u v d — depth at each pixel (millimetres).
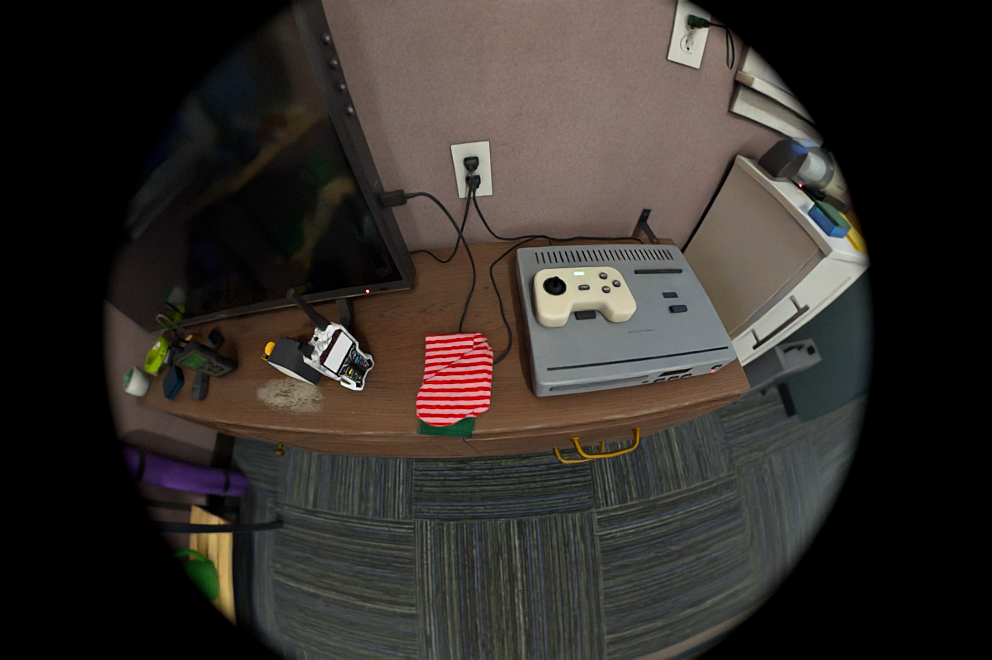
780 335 488
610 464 772
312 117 172
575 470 775
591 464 780
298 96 151
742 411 789
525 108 349
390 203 289
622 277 354
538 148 413
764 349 556
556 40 251
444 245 611
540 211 538
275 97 145
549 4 203
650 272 385
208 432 738
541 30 239
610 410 342
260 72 120
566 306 332
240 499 727
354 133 207
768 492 603
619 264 403
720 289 500
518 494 752
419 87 309
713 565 525
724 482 669
